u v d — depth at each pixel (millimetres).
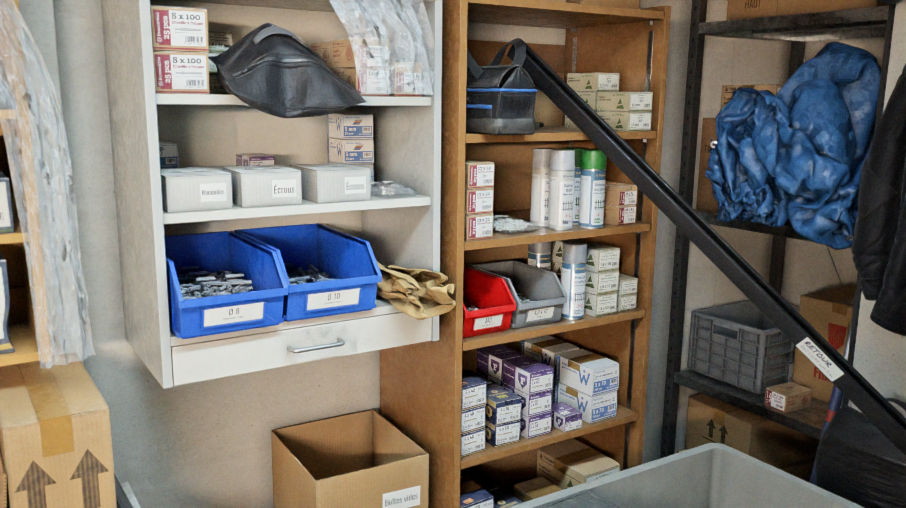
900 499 1856
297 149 1975
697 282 2879
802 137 2105
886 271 1801
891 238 1860
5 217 1401
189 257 1799
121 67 1573
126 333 1818
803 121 2112
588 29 2266
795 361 2627
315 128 1991
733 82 2796
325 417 2156
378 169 1993
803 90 2133
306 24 1932
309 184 1680
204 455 1991
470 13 1939
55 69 1598
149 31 1405
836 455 1970
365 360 2192
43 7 1568
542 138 1886
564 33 2363
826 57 2247
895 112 1832
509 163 2323
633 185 2094
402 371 2092
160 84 1459
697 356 2804
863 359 2138
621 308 2159
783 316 1773
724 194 2355
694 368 2816
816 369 2568
